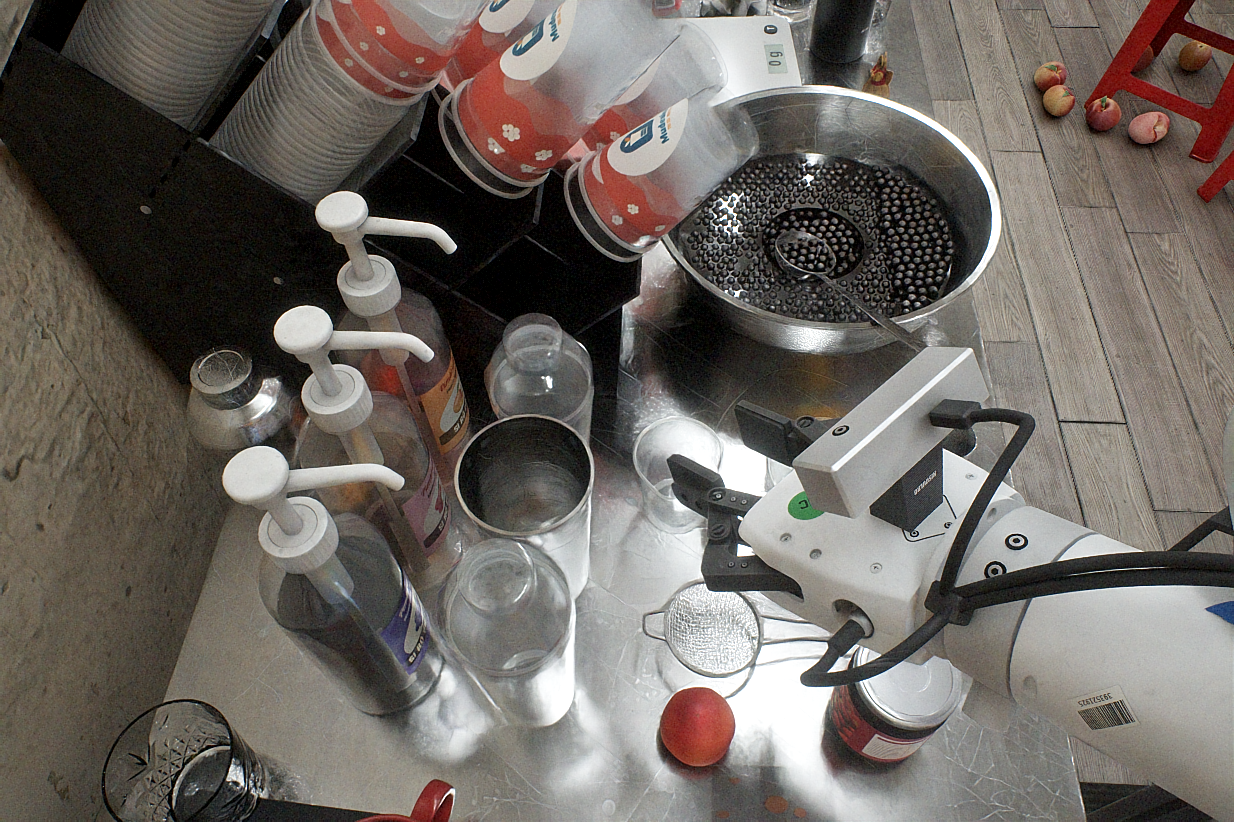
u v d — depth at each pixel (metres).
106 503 0.822
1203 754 0.285
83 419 0.785
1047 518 0.358
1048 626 0.325
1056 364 1.883
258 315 0.804
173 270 0.759
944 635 0.360
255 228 0.712
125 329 0.841
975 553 0.352
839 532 0.399
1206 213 2.123
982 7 2.609
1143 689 0.299
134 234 0.726
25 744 0.726
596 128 0.780
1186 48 2.386
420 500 0.668
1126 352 1.898
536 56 0.613
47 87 0.610
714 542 0.443
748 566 0.423
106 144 0.649
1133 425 1.795
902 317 0.791
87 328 0.786
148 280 0.772
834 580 0.386
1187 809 0.741
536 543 0.626
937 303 0.799
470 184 0.834
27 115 0.631
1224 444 0.301
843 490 0.343
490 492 0.705
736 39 1.166
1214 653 0.290
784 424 0.485
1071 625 0.319
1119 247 2.067
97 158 0.661
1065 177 2.201
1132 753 0.307
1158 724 0.295
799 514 0.416
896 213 0.935
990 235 0.846
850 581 0.380
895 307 0.880
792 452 0.495
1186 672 0.292
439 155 0.925
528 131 0.641
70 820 0.786
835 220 0.950
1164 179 2.190
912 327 0.841
